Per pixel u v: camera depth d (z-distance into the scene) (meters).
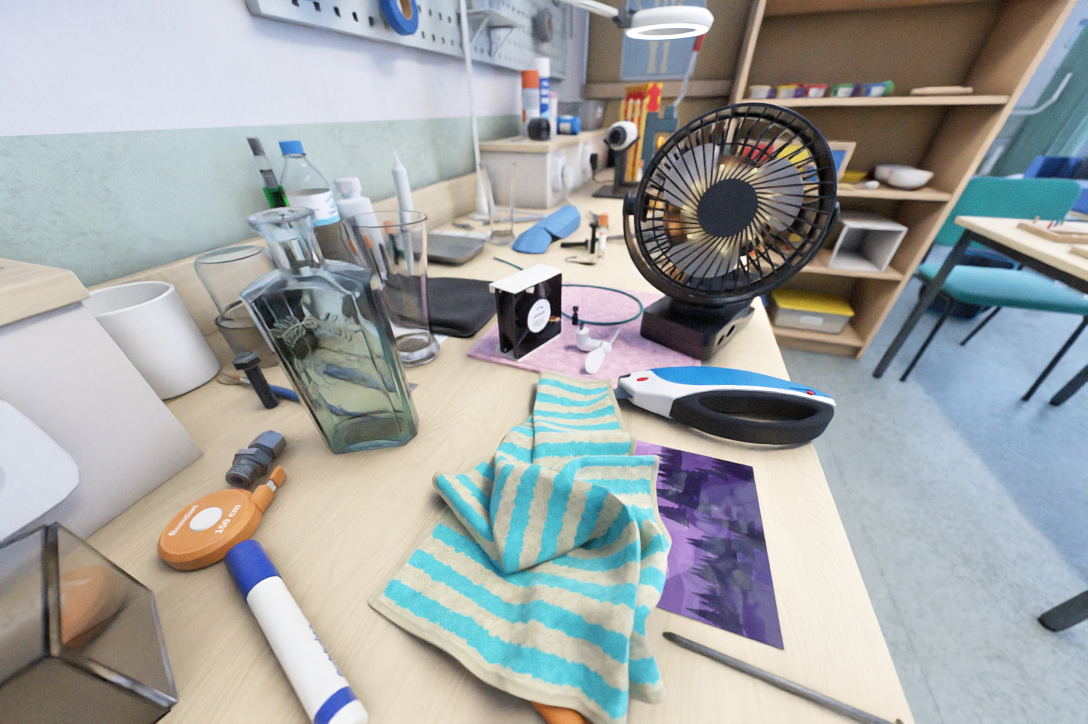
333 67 0.583
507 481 0.225
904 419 1.541
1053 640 0.902
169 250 0.430
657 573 0.181
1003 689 0.828
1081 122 3.119
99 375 0.236
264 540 0.243
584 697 0.164
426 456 0.301
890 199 1.777
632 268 0.649
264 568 0.212
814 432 0.295
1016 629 0.922
